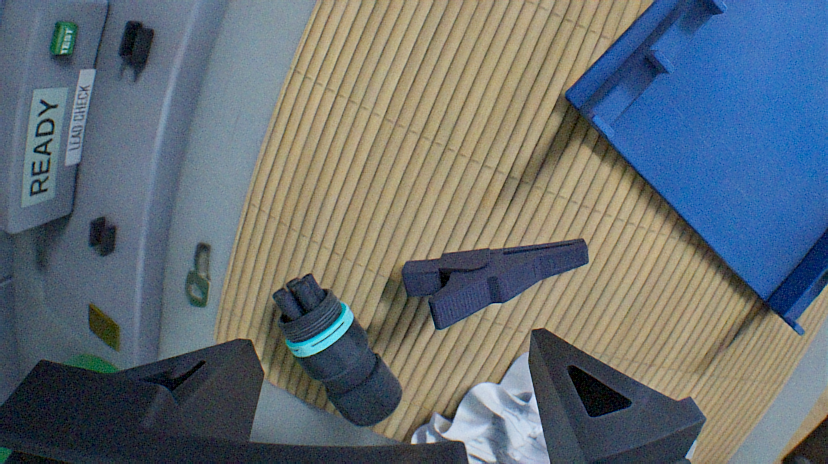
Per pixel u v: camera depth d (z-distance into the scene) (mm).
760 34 197
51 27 121
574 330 189
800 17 199
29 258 166
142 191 155
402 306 185
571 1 198
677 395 190
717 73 194
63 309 142
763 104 195
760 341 195
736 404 191
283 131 186
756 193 192
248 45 190
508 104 194
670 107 192
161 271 171
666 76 192
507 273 164
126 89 157
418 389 182
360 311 183
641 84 171
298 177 185
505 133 193
